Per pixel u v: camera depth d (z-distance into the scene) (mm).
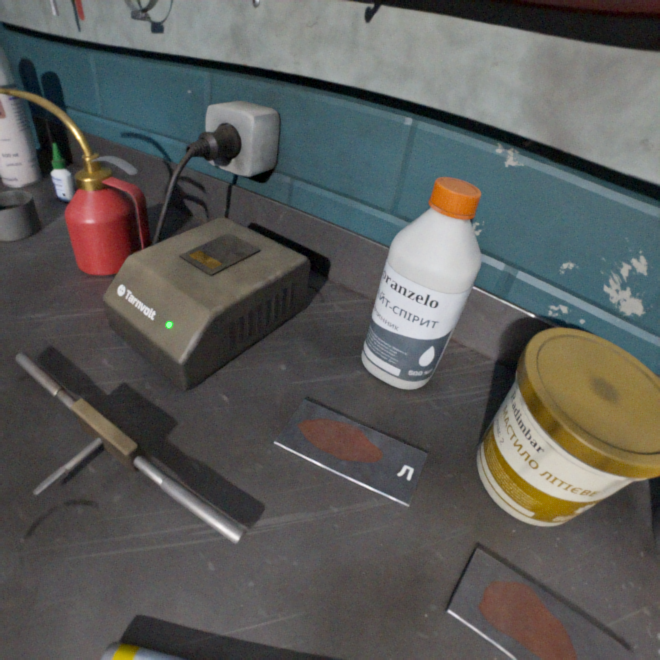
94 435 269
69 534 226
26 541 218
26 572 206
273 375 355
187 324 306
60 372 322
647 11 186
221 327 318
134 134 559
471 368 393
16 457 258
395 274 301
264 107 404
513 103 257
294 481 281
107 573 213
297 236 472
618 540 264
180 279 329
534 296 355
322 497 274
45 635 186
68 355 338
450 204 265
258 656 193
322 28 303
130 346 358
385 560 243
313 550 244
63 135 659
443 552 250
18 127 540
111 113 566
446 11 249
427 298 293
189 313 308
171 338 307
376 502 275
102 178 380
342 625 210
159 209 567
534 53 234
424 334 314
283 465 290
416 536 258
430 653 202
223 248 369
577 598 231
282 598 218
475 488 291
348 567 237
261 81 402
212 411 317
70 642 185
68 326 365
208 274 338
